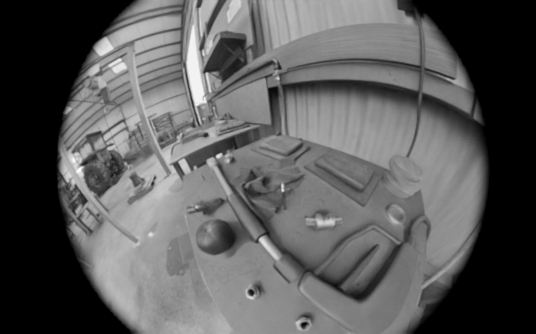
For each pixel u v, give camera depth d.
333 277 0.102
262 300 0.089
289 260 0.117
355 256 0.118
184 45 2.128
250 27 0.328
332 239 0.154
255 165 0.359
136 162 4.053
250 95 0.677
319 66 0.302
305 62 0.310
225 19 0.367
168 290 0.361
